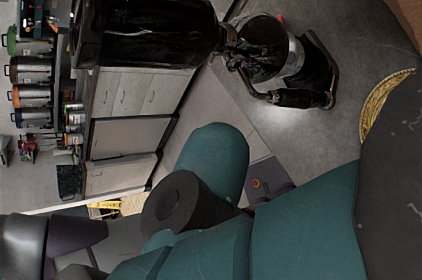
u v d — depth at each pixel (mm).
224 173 91
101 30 146
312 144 387
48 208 2203
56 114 1990
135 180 2725
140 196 3400
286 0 389
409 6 120
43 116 1956
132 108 1919
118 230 546
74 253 444
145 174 2730
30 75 1567
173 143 2503
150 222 84
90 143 1953
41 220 467
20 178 2196
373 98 286
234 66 252
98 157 2171
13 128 2068
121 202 4172
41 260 408
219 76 544
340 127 346
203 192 80
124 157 2391
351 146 335
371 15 286
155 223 82
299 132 404
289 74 341
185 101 2264
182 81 1967
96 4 136
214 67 554
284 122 425
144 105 1966
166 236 73
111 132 1995
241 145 102
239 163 97
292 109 410
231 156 96
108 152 2193
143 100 1912
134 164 2438
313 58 346
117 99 1754
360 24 301
